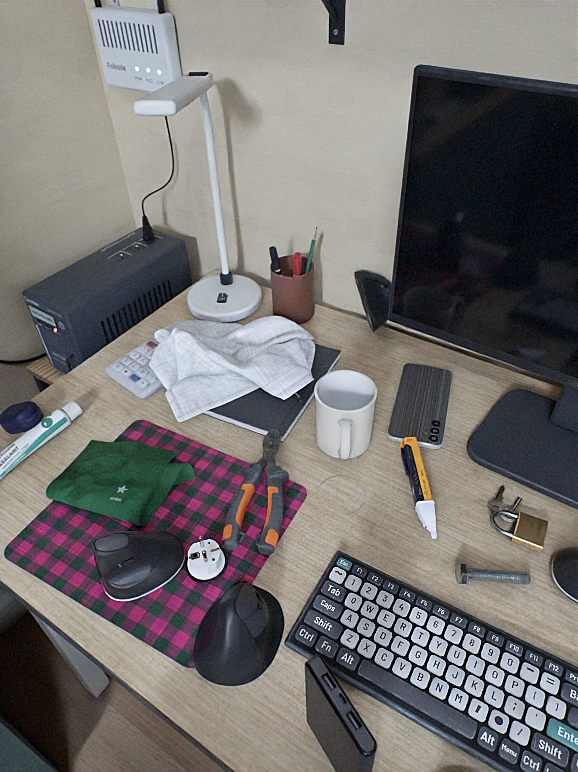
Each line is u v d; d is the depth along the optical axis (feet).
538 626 1.952
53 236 3.606
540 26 2.110
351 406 2.629
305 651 1.877
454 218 2.120
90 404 2.846
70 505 2.380
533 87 1.727
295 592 2.070
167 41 2.957
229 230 3.647
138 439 2.649
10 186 3.251
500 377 2.907
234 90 3.016
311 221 3.235
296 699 1.802
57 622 2.012
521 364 2.312
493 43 2.226
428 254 2.273
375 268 3.175
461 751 1.682
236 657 1.798
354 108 2.700
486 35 2.224
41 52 3.129
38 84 3.178
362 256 3.177
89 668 3.818
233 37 2.839
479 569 2.065
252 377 2.747
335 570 2.080
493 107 1.823
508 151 1.872
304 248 3.381
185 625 1.984
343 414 2.322
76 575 2.139
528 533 2.169
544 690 1.766
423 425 2.631
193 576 2.105
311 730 1.735
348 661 1.839
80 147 3.543
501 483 2.408
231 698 1.809
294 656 1.901
